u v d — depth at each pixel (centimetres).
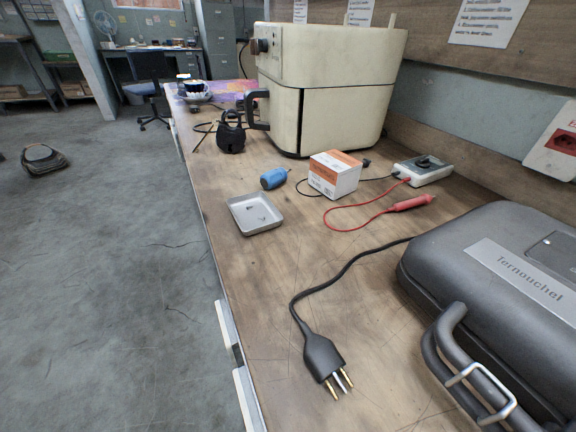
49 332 109.2
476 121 53.5
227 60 392.9
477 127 53.6
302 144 57.1
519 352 19.4
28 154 240.2
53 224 163.8
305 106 51.5
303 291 30.6
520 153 48.0
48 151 246.9
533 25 40.6
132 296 124.6
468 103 54.0
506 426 21.5
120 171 221.5
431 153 63.2
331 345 24.5
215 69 393.0
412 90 65.4
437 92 59.5
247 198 45.6
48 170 210.2
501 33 44.4
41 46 337.4
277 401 22.3
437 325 21.2
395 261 36.0
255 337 26.7
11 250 144.9
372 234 40.5
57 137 274.5
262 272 33.5
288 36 44.2
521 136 47.1
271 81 55.3
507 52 44.5
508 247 25.5
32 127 294.5
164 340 108.5
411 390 23.4
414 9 57.7
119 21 356.0
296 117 52.9
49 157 219.3
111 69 352.8
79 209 177.2
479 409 18.9
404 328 28.1
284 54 46.5
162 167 230.3
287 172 52.8
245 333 27.0
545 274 22.7
